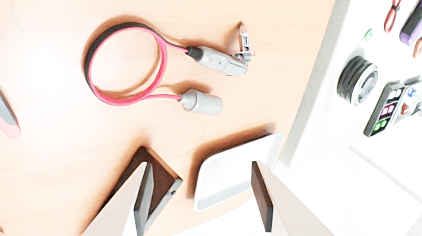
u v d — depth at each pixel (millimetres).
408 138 1083
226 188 516
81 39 259
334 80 568
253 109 460
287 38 425
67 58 259
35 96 256
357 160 885
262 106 470
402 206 735
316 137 643
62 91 271
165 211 459
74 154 313
